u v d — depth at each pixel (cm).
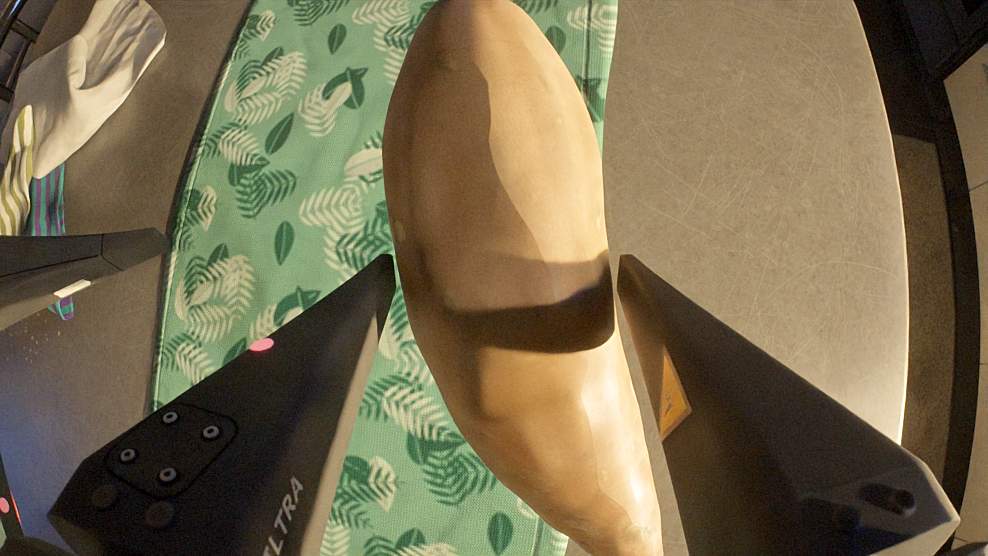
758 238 28.9
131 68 36.4
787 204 29.1
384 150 12.4
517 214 10.8
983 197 90.4
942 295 108.4
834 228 28.5
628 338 28.6
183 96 35.2
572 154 11.6
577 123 12.2
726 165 30.0
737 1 32.4
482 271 11.0
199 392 7.1
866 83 30.2
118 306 32.1
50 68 36.1
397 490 27.9
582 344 11.4
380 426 28.8
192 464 5.5
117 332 31.7
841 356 26.9
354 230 31.2
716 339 8.8
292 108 33.5
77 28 40.1
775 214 29.1
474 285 11.0
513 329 11.0
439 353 11.8
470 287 11.0
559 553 26.4
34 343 32.6
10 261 10.2
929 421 102.0
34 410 31.4
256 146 33.2
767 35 31.6
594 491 12.3
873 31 127.0
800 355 27.3
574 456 11.9
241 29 35.8
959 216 112.4
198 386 7.3
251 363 8.1
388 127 12.3
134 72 36.4
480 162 10.9
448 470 28.0
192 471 5.4
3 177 33.3
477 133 10.8
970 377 102.6
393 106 12.3
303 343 8.8
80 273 11.4
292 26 35.1
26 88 37.3
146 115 35.3
